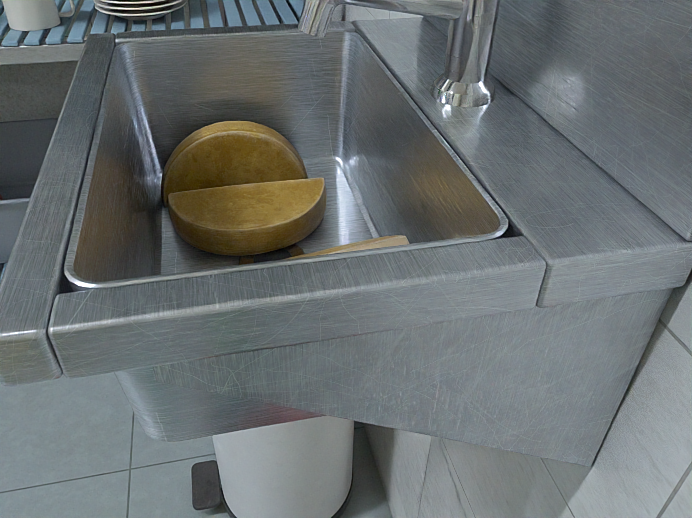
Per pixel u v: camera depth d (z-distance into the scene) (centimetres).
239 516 103.9
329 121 60.3
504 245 28.6
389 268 27.0
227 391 28.8
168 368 27.0
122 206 40.3
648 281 30.0
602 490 41.1
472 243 28.7
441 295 27.2
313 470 93.2
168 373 27.2
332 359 29.1
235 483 97.1
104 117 40.0
